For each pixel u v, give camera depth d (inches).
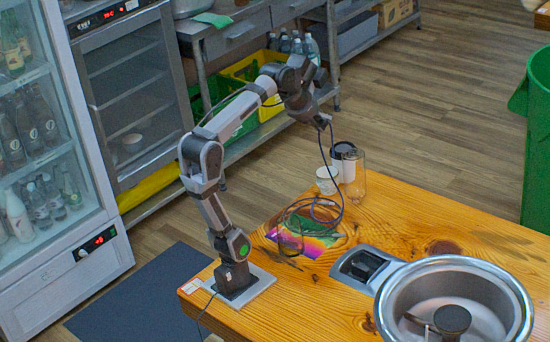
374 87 157.96
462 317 59.31
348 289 63.06
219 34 115.38
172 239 119.02
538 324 55.75
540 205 96.57
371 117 146.21
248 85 59.07
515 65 159.17
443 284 64.71
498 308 61.74
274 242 70.40
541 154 92.56
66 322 104.00
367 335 57.87
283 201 124.38
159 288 108.40
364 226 70.65
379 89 156.79
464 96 149.05
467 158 128.23
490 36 175.30
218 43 115.88
